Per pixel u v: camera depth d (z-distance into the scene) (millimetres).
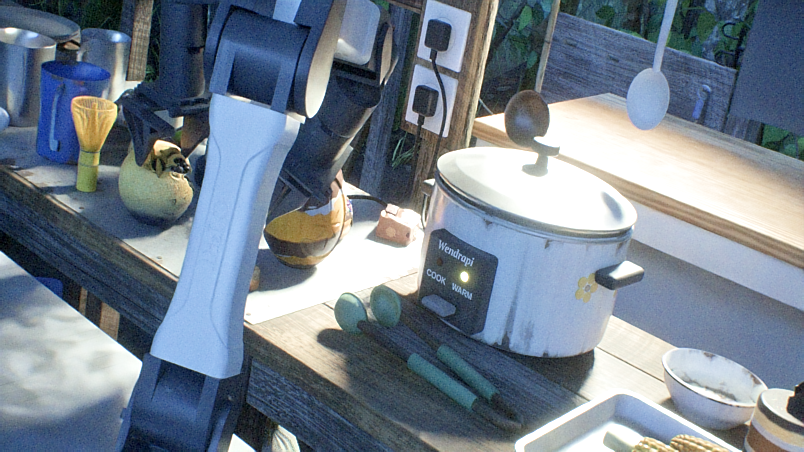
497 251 1221
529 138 1464
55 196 1422
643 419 1183
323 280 1365
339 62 1122
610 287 1222
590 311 1257
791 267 1619
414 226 1553
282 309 1261
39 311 1214
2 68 1609
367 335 1252
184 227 1423
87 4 4390
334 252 1460
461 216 1244
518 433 1113
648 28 4578
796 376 1917
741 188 1847
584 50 3668
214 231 838
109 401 1077
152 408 837
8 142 1570
